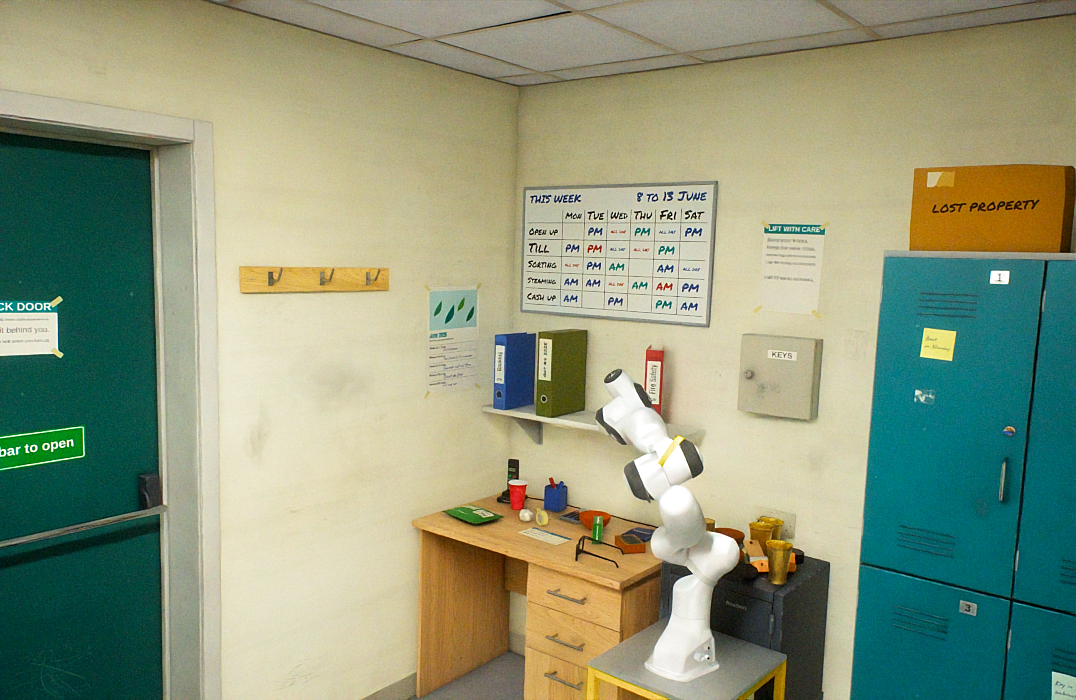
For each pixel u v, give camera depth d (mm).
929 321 2278
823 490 2950
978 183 2257
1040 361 2131
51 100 2204
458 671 3627
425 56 3111
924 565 2337
